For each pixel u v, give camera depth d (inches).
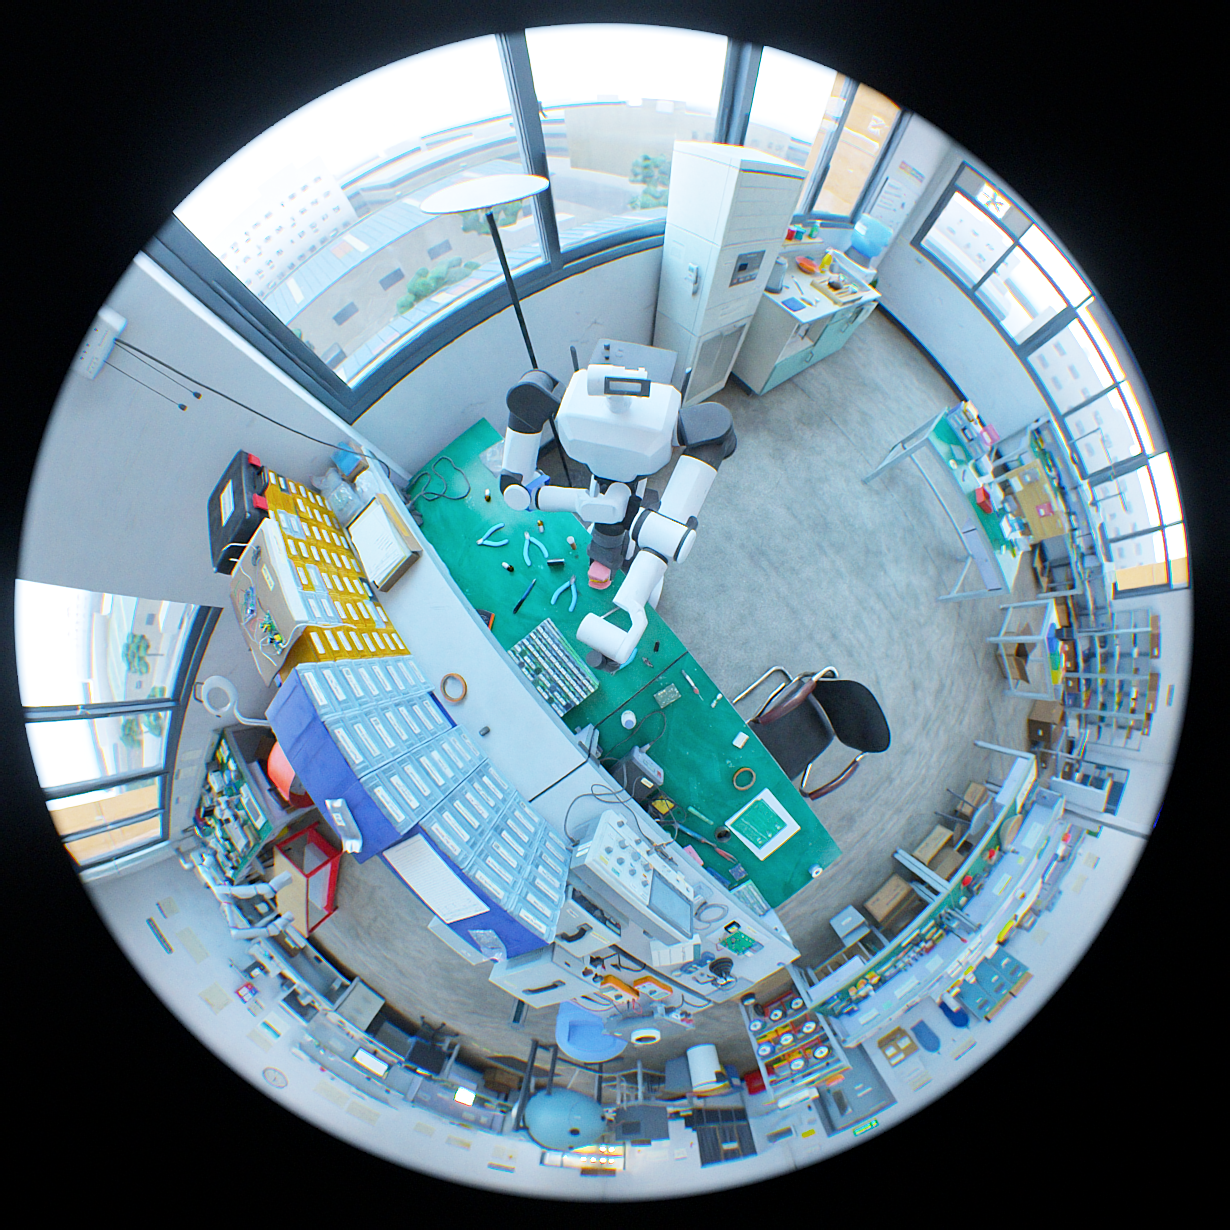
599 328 51.08
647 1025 24.42
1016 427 56.35
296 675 16.99
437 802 20.95
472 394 47.88
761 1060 31.53
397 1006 67.90
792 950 28.74
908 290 60.08
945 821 68.54
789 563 77.07
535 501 35.48
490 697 32.67
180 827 39.10
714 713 44.74
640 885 23.96
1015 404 49.95
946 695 72.48
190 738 37.65
